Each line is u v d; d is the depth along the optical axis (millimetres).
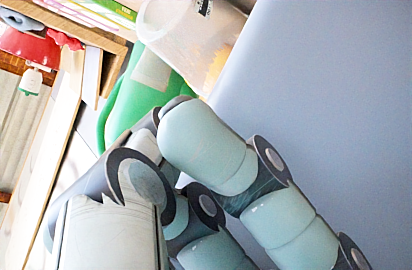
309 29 133
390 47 123
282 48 135
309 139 129
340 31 130
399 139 119
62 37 1354
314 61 131
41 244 2039
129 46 1781
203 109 73
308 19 134
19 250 2353
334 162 125
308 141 129
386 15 125
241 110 137
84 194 70
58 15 1309
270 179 79
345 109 126
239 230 132
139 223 65
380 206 119
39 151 2624
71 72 1907
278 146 132
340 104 127
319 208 125
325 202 125
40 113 3439
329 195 124
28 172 2925
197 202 90
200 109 73
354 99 125
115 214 65
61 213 70
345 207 122
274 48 136
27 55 1636
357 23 128
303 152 129
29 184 2626
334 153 125
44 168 2345
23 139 3436
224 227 91
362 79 125
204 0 226
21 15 1240
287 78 134
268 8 139
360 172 122
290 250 81
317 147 128
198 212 88
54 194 2115
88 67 1559
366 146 122
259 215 81
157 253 64
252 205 82
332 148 126
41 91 3394
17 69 3266
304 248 80
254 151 80
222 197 83
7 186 3486
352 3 129
